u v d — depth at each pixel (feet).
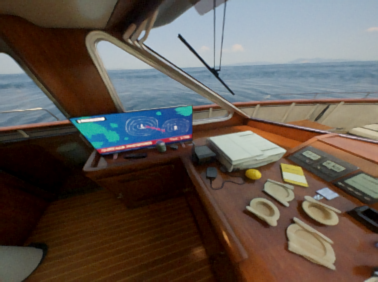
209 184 2.270
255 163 2.538
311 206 1.840
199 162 2.570
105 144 2.841
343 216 1.730
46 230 3.872
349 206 1.847
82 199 4.768
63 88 2.373
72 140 3.419
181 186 4.253
